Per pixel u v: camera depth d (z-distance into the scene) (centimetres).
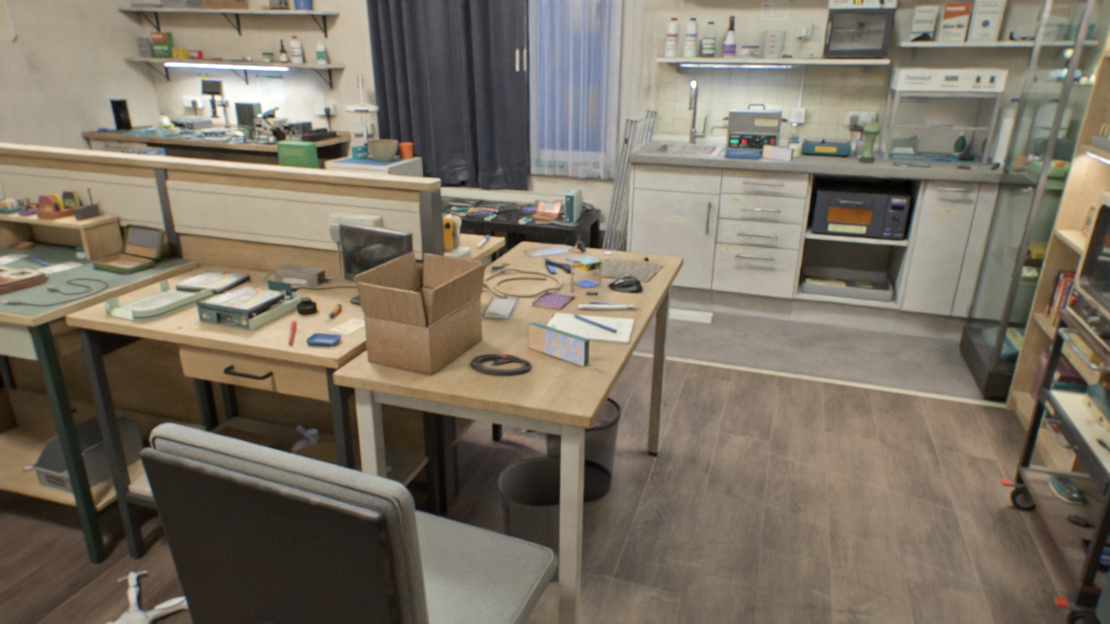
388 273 163.9
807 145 375.9
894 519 229.5
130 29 511.0
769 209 367.9
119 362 253.8
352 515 88.3
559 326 179.5
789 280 376.6
